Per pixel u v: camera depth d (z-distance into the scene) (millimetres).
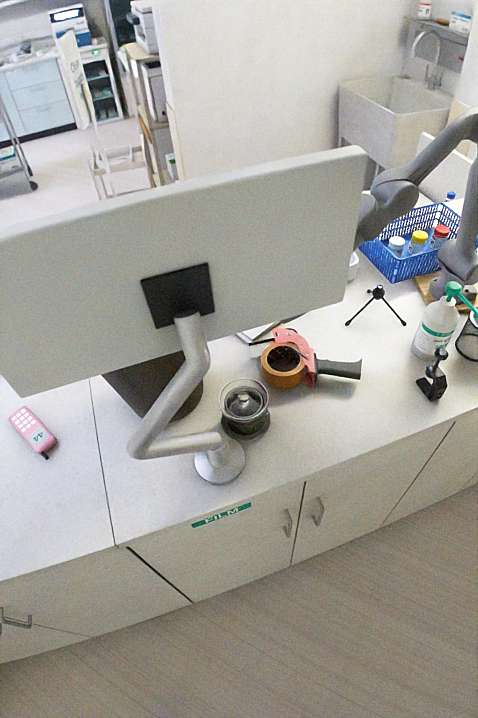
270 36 2219
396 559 1600
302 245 502
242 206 433
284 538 1168
